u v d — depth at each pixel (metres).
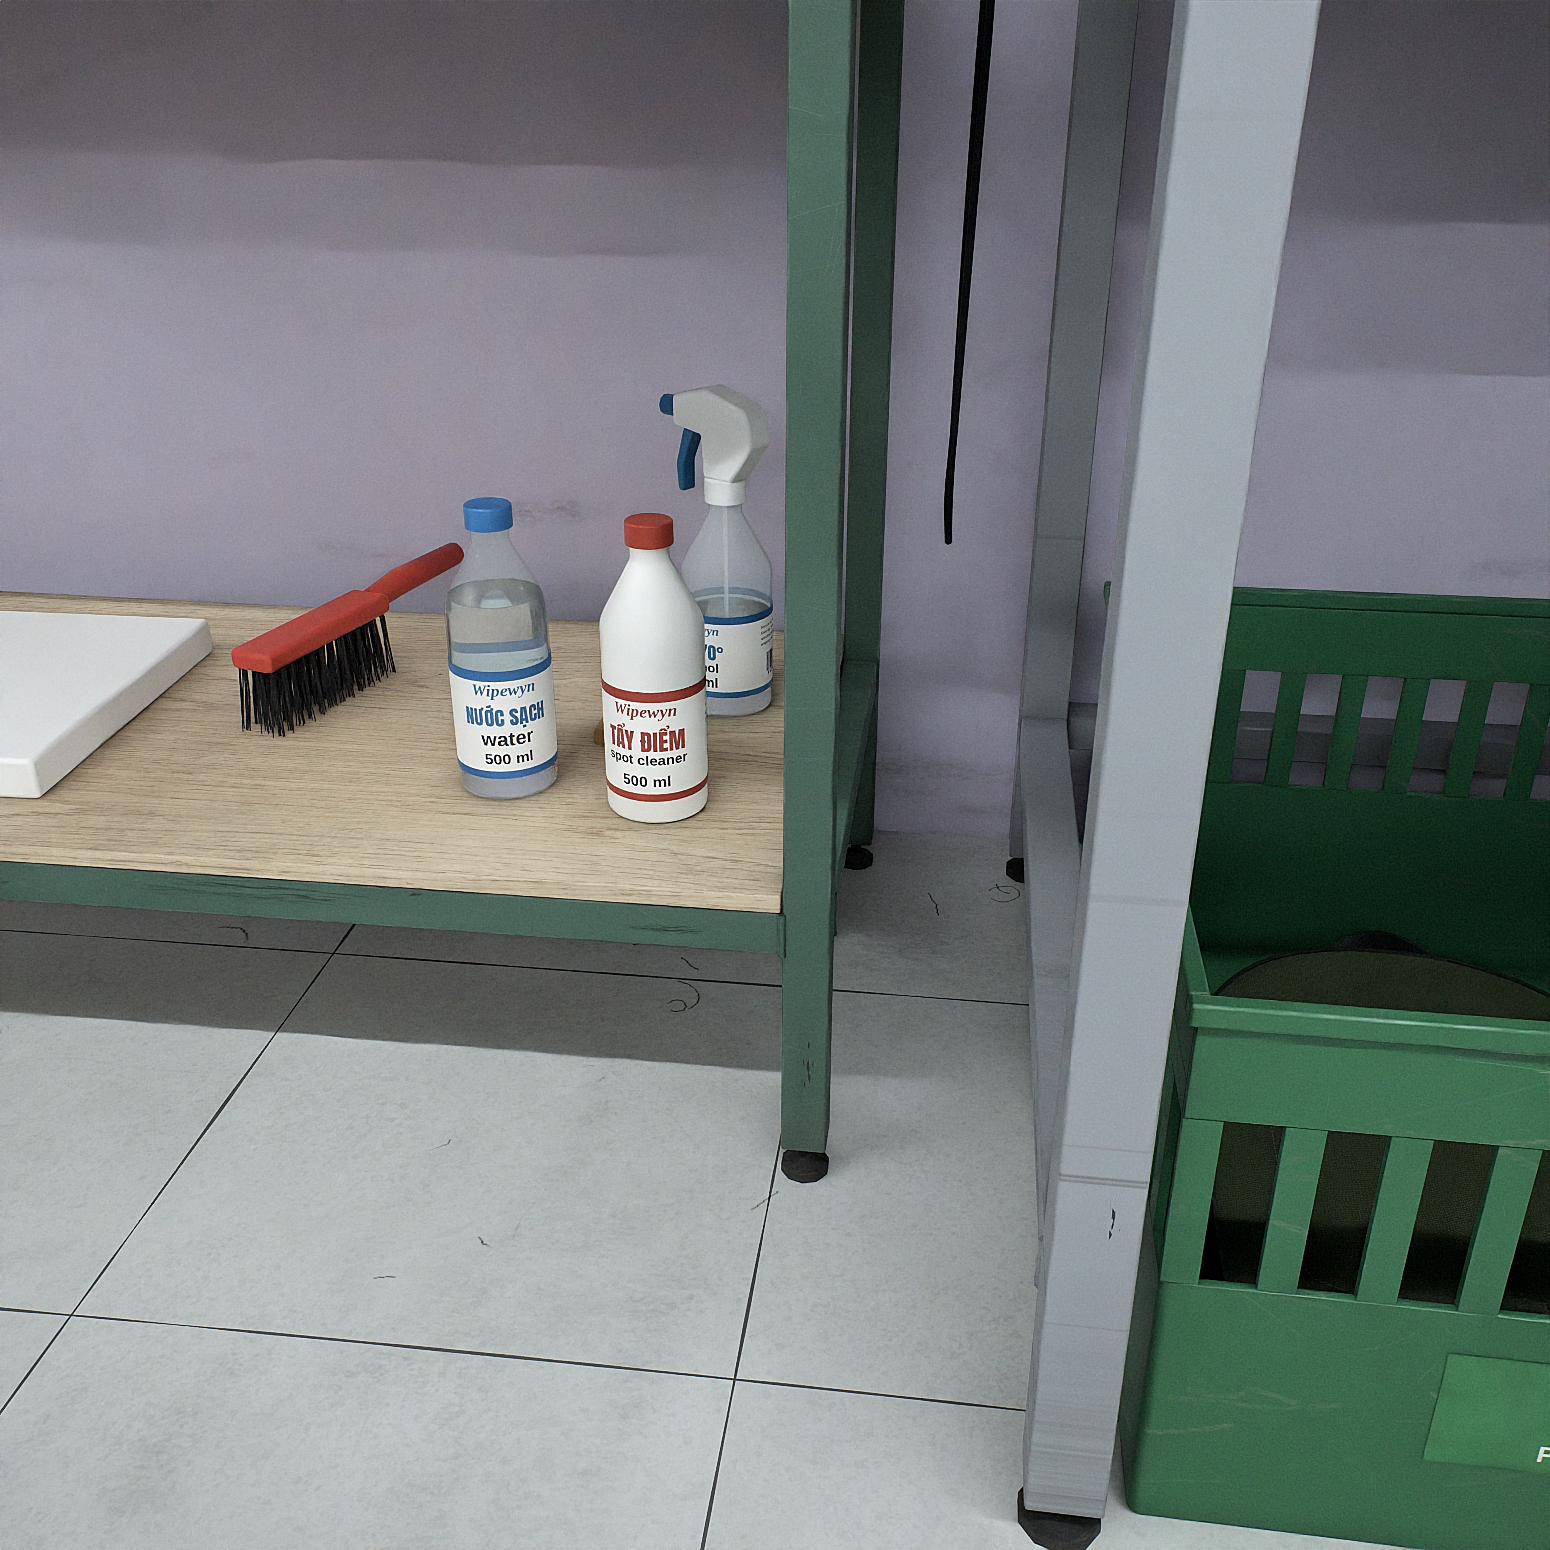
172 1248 0.972
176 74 1.258
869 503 1.258
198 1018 1.195
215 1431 0.847
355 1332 0.910
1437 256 1.199
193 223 1.309
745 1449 0.836
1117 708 0.580
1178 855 0.604
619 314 1.296
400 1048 1.160
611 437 1.343
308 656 1.177
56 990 1.230
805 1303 0.930
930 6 1.167
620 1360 0.891
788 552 0.836
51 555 1.463
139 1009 1.206
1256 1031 0.659
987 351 1.272
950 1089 1.118
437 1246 0.973
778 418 1.318
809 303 0.777
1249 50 0.480
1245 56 0.481
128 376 1.375
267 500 1.410
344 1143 1.062
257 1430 0.847
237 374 1.362
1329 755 1.193
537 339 1.314
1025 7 1.160
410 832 1.006
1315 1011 0.653
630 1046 1.163
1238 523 0.544
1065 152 1.199
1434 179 1.176
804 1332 0.910
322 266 1.311
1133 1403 0.797
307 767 1.093
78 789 1.060
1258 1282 0.724
